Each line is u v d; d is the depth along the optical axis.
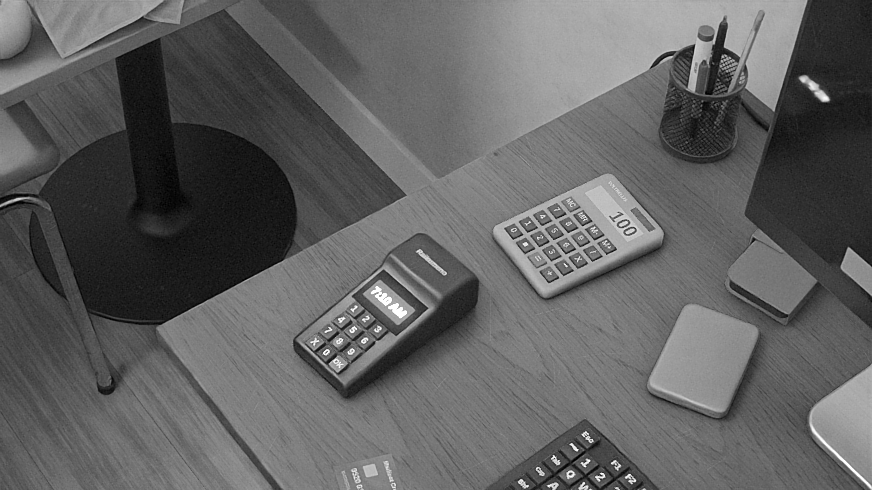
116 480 2.297
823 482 1.457
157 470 2.311
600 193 1.660
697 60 1.673
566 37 2.087
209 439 2.350
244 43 2.913
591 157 1.720
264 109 2.803
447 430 1.484
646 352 1.551
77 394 2.394
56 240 2.133
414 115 2.550
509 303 1.585
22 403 2.379
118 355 2.444
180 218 2.587
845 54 1.329
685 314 1.563
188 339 1.544
